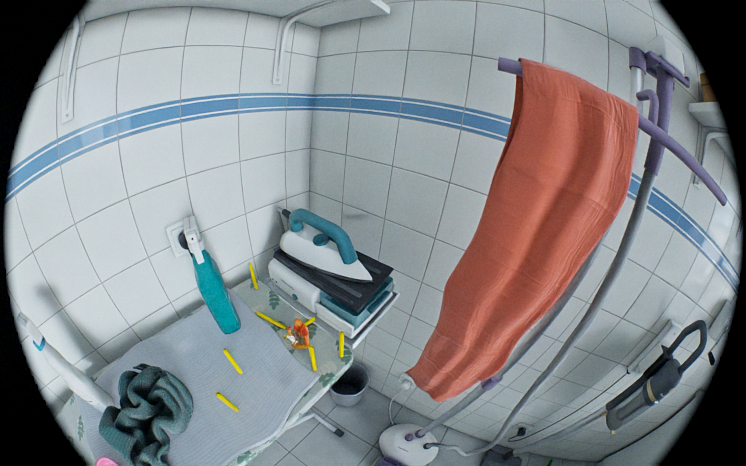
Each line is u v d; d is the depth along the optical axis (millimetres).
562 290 225
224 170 473
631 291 292
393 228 633
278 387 343
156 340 331
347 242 482
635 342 286
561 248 204
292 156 645
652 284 244
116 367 214
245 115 458
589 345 392
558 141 169
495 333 293
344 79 530
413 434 750
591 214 175
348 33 461
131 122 226
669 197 179
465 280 303
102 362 211
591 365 393
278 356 405
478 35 319
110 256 257
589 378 401
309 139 673
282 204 685
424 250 604
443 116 444
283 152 610
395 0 357
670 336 176
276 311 510
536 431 583
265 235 667
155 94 246
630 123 109
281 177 641
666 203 189
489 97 373
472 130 423
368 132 560
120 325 283
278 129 561
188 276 464
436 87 423
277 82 481
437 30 356
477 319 304
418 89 446
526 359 529
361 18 422
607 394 354
